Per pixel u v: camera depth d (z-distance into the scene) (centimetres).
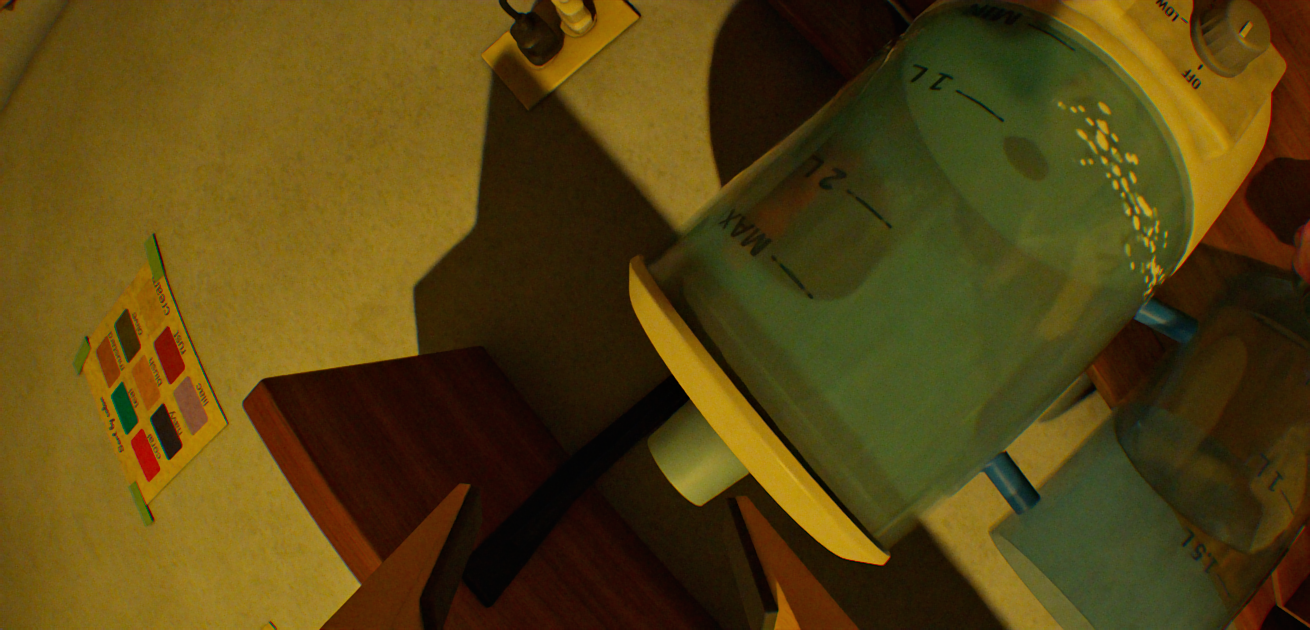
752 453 15.2
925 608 35.7
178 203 45.2
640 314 19.0
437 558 7.5
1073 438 35.0
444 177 41.5
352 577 41.0
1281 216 17.0
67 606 46.3
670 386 38.1
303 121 43.5
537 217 40.4
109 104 47.8
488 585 20.8
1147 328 31.4
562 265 40.0
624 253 39.6
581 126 40.4
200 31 46.2
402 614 5.9
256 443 42.6
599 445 38.5
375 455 21.5
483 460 28.7
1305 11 11.3
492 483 27.8
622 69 40.3
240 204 44.0
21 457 48.1
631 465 38.8
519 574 23.7
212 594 42.9
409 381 28.0
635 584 32.0
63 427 46.8
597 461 28.9
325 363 42.0
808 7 35.3
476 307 40.6
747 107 39.1
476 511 9.4
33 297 48.5
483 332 40.5
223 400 43.3
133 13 48.2
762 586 7.6
